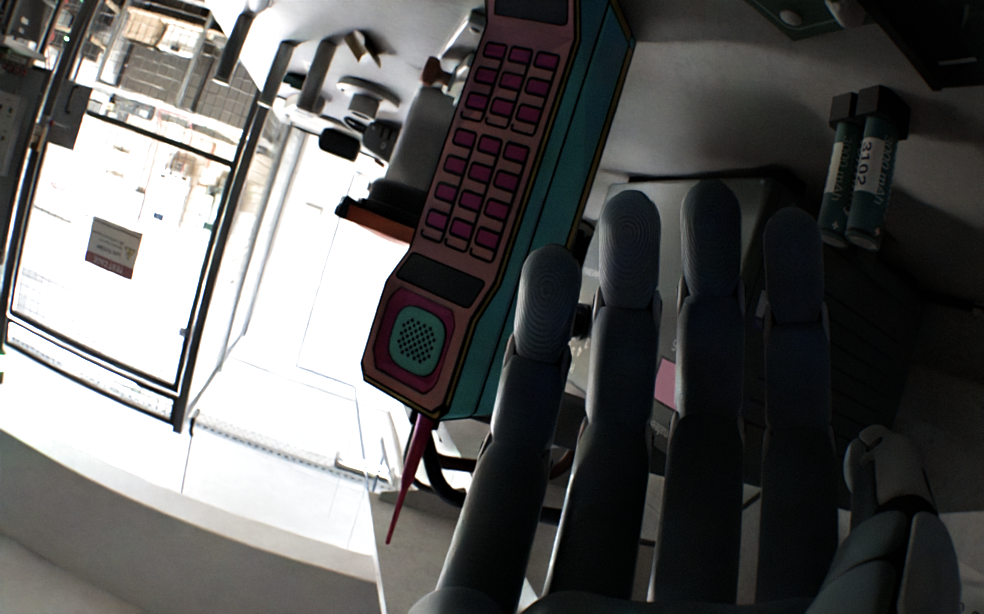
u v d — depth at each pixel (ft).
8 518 7.225
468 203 0.840
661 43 0.948
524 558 0.344
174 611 8.288
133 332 14.881
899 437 0.303
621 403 0.409
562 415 1.534
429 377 0.824
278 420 16.348
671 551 0.341
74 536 7.652
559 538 0.363
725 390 0.405
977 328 1.276
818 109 0.881
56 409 12.418
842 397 1.348
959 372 1.317
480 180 0.835
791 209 0.375
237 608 8.571
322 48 1.709
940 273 1.246
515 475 0.371
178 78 14.201
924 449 1.384
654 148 1.560
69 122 7.289
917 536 0.179
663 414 1.346
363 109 2.177
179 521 8.144
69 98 7.080
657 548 0.357
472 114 0.851
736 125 1.143
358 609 9.103
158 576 8.148
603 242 0.410
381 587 3.565
